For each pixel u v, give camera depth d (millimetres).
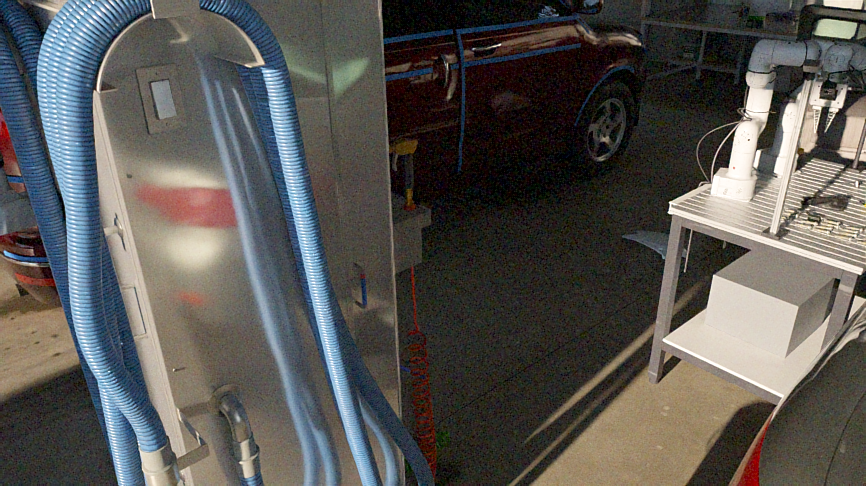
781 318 2500
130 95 1162
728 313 2662
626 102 4819
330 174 1499
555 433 2536
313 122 1425
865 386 1159
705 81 7515
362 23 1425
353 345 1609
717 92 7067
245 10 1089
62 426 2622
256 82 1206
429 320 3250
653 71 8016
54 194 1319
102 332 1103
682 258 3770
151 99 1182
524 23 3840
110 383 1139
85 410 2705
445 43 3485
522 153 4231
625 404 2676
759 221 2331
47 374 2923
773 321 2528
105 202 1310
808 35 3131
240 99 1299
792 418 1180
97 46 961
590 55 4309
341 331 1453
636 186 4748
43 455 2483
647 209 4385
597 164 4837
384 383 1852
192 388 1443
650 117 6283
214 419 1508
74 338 1444
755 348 2603
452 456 2439
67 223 1033
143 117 1189
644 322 3199
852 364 1226
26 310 3403
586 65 4316
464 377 2849
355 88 1468
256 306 1483
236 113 1303
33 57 1227
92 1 990
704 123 6079
